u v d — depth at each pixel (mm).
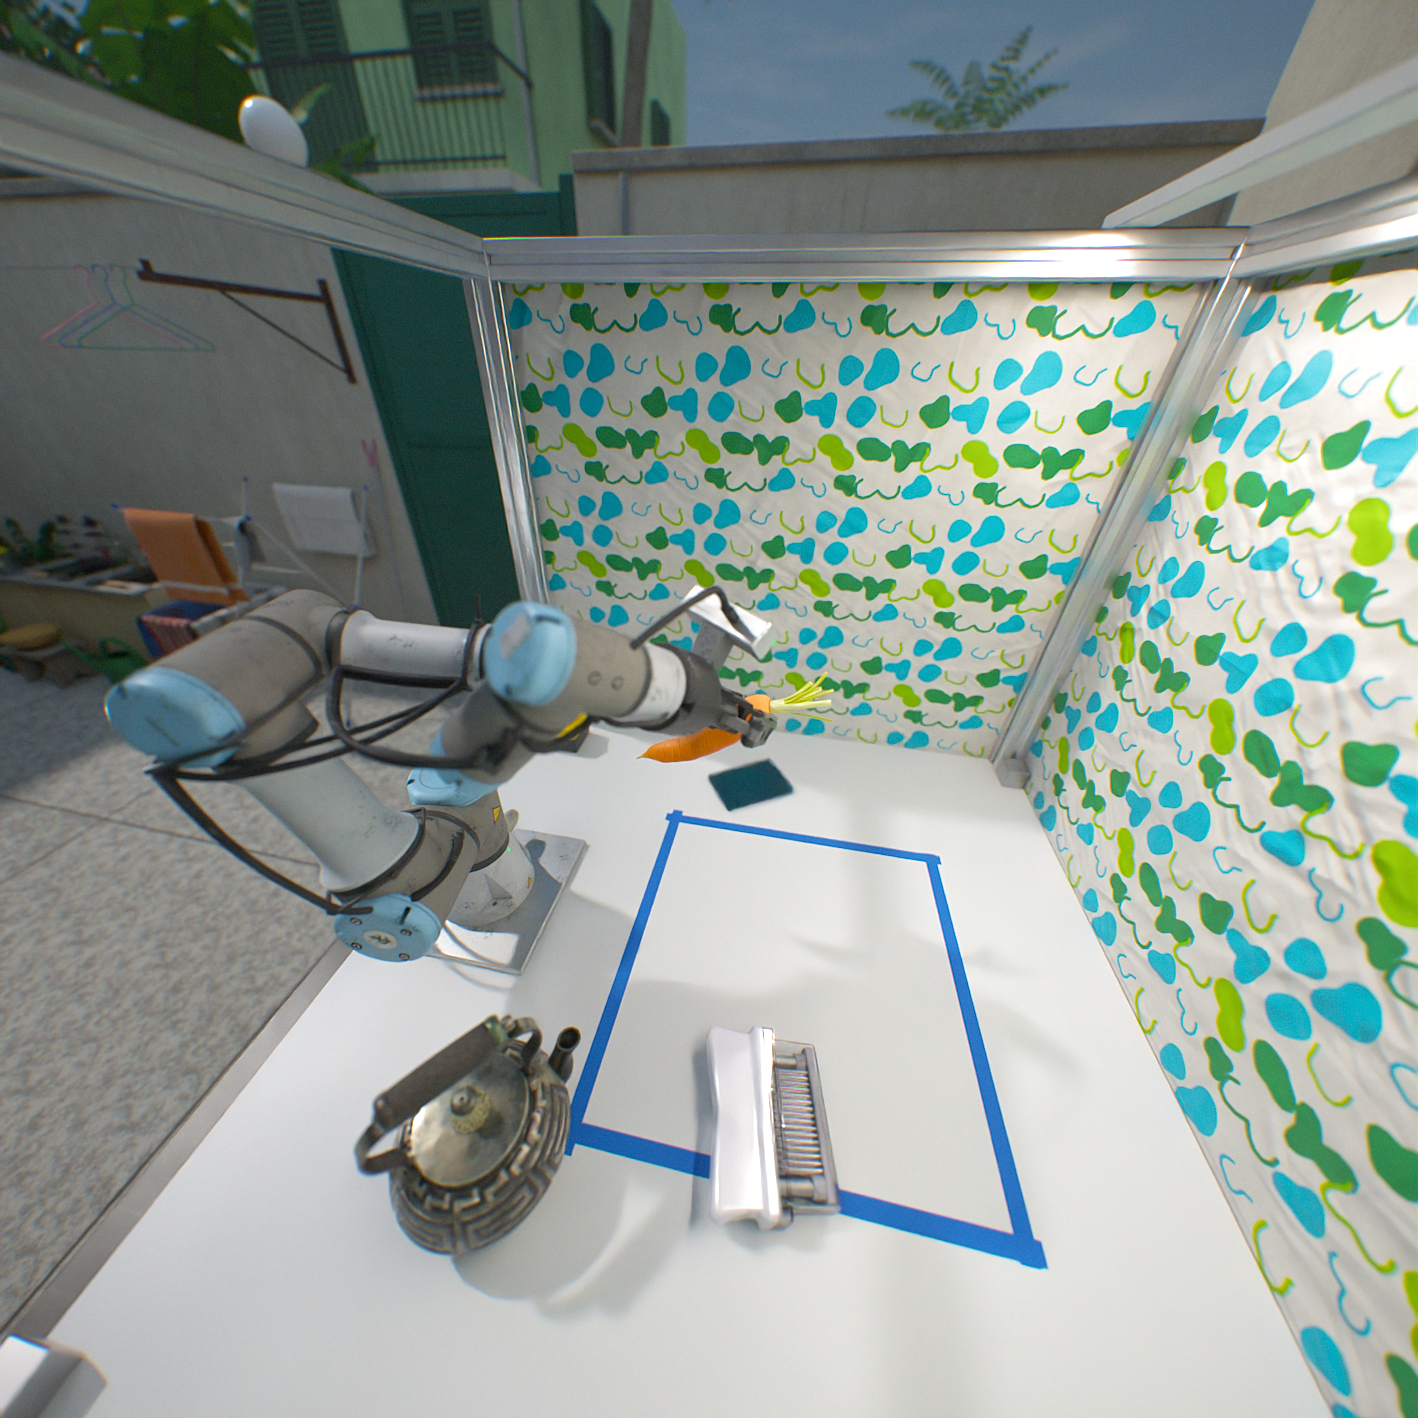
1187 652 572
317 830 420
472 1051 369
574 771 906
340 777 428
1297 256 456
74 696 2651
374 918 449
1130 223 513
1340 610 420
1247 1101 444
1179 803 557
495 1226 386
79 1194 1088
